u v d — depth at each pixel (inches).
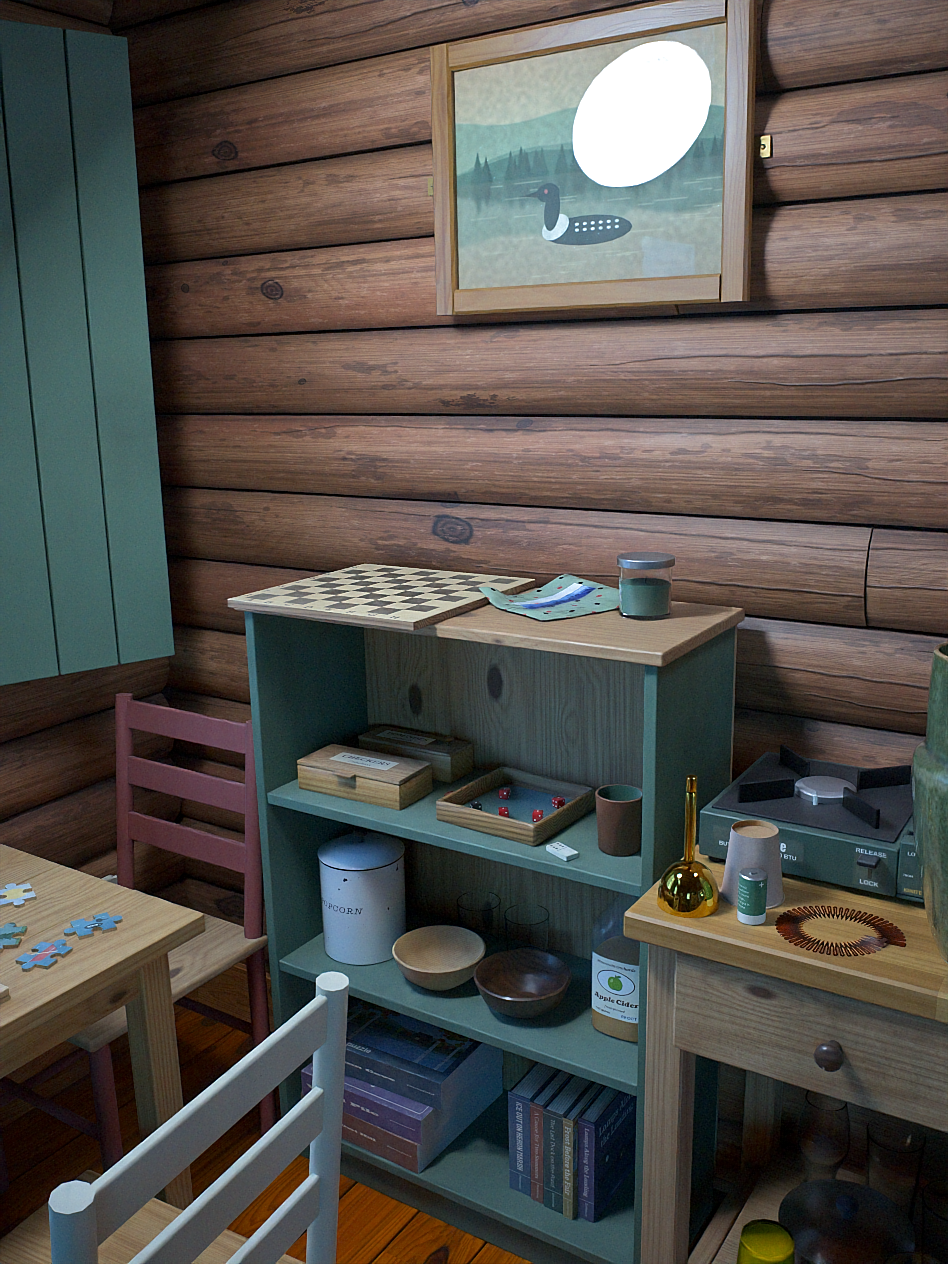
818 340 62.28
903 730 64.78
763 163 61.65
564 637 60.48
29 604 77.93
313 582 74.59
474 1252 73.16
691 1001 52.47
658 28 62.15
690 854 52.94
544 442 72.63
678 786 61.90
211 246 85.54
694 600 69.81
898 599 62.65
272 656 74.67
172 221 86.38
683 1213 57.44
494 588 69.80
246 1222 76.12
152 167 86.71
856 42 57.91
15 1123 86.62
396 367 78.05
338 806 72.95
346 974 76.49
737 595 67.91
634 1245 66.22
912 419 61.72
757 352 64.06
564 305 68.74
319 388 82.24
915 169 57.93
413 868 85.02
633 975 66.77
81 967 54.31
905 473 61.00
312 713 78.80
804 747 67.61
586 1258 68.69
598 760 74.16
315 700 78.92
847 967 47.73
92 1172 55.77
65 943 56.35
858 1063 48.48
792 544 65.45
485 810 71.06
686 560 68.89
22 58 71.52
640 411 69.79
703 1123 72.56
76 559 79.41
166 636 84.55
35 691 85.71
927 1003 45.88
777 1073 50.76
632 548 70.70
